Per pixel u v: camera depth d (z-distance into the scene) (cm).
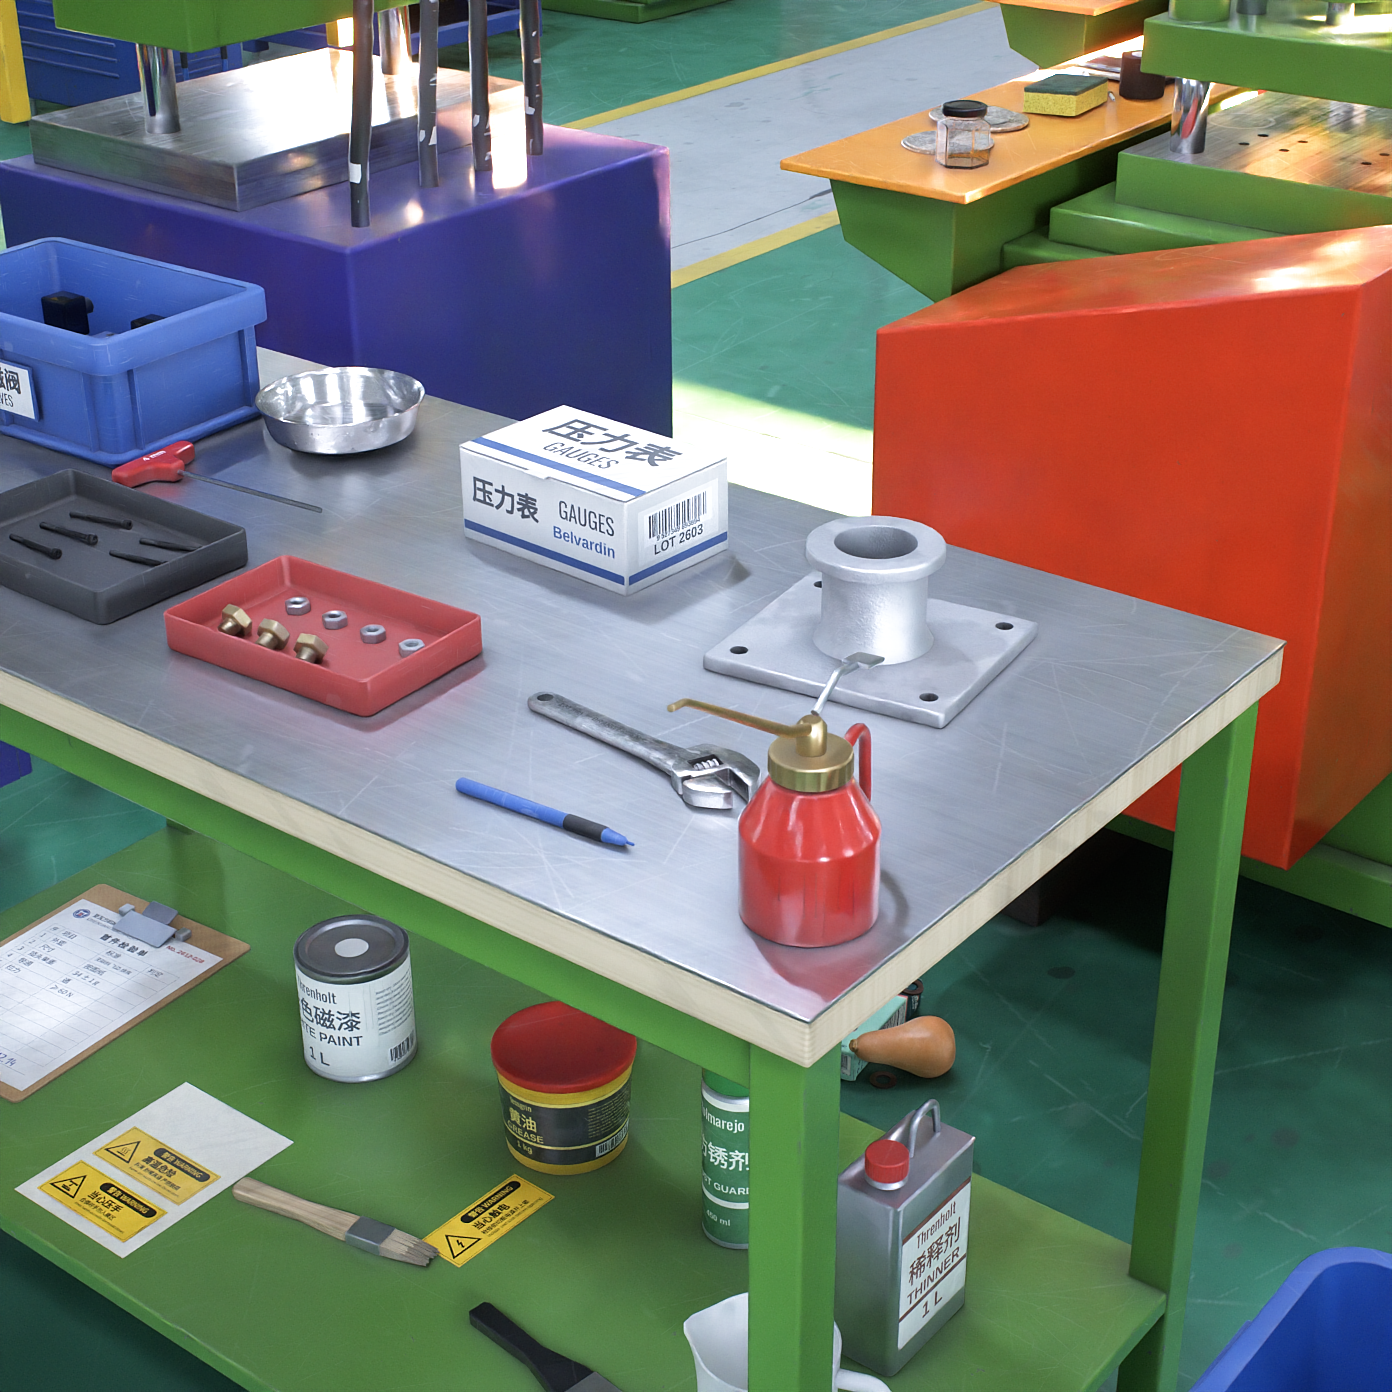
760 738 156.1
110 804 312.7
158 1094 219.1
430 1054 224.5
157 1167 209.3
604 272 304.6
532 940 139.9
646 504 174.7
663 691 162.4
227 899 249.7
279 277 275.9
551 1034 209.1
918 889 139.0
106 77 622.9
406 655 166.3
